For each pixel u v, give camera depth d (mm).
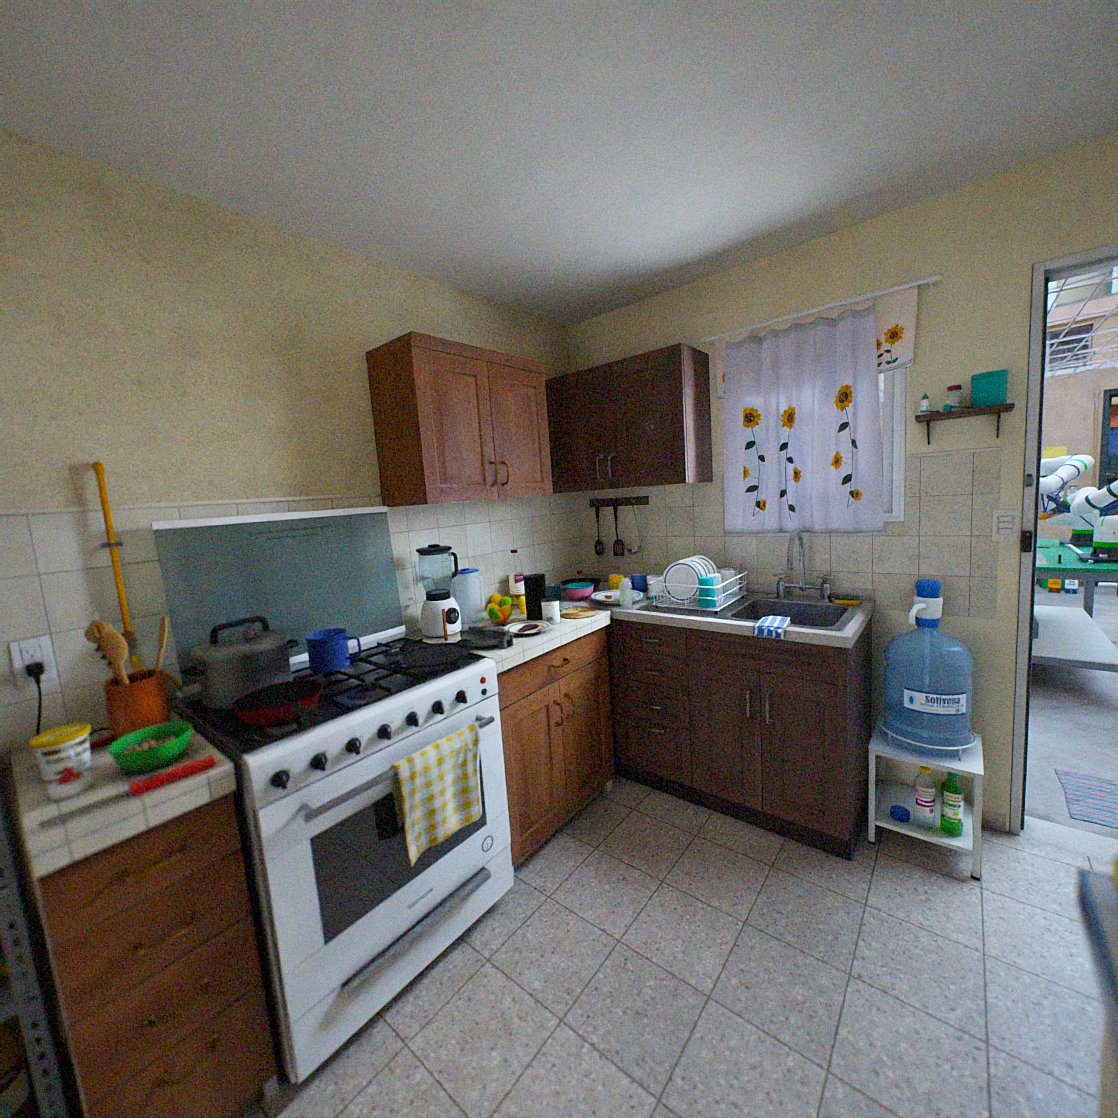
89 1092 944
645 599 2445
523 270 2168
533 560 2745
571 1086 1203
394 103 1222
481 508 2441
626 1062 1246
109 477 1377
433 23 1026
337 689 1528
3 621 1231
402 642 2004
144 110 1189
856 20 1088
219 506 1582
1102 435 5313
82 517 1337
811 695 1793
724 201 1749
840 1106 1128
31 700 1271
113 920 965
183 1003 1056
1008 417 1769
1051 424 5534
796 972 1441
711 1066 1224
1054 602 4990
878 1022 1295
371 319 1971
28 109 1163
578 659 2124
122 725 1210
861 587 2138
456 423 1924
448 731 1517
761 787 1962
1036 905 1602
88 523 1346
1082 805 2043
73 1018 924
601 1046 1286
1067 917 1553
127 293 1399
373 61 1103
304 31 1023
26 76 1079
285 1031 1207
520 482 2214
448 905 1499
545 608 2091
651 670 2224
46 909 894
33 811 969
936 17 1095
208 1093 1095
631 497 2798
